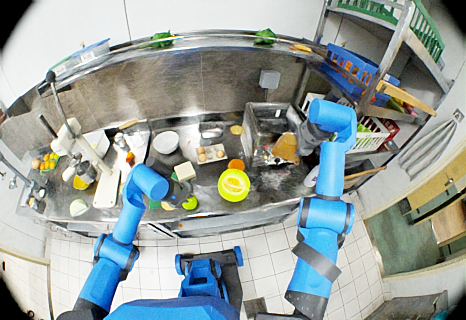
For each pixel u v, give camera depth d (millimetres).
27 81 299
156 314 166
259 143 687
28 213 442
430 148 687
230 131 1030
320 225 298
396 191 1108
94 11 294
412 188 909
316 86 945
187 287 515
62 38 295
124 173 773
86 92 609
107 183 704
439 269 403
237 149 941
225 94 908
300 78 882
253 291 1130
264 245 1405
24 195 485
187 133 992
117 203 664
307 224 313
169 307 187
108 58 454
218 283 913
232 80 837
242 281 1185
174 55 641
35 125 544
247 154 868
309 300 185
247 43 525
